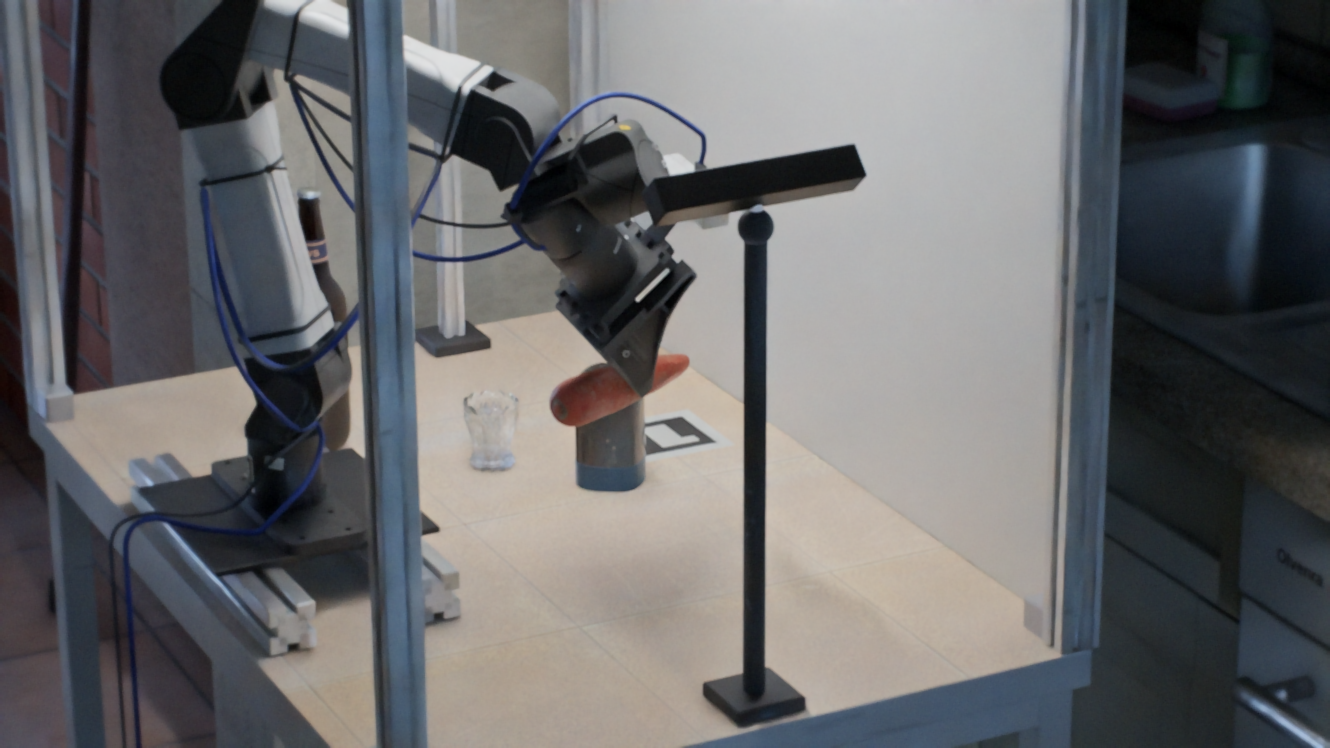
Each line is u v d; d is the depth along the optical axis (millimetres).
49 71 4568
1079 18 2491
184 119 2684
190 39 2658
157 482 2897
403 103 2250
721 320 3187
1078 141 2520
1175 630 2811
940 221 2785
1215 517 2743
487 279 3681
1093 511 2634
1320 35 3458
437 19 3198
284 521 2782
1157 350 2750
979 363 2765
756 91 3045
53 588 4408
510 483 2998
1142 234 3250
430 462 3044
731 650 2677
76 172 4237
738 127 3089
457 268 3291
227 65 2657
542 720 2564
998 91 2669
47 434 3133
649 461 3044
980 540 2812
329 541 2746
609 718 2567
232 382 3233
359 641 2695
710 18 3104
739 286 3141
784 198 2451
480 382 3230
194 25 3580
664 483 2996
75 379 4327
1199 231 3279
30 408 3176
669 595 2775
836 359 2990
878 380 2927
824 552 2855
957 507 2838
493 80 2666
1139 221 3244
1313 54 3456
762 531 2533
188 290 4120
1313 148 3255
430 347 3298
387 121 2256
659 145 3247
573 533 2894
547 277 3714
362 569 2817
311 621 2730
